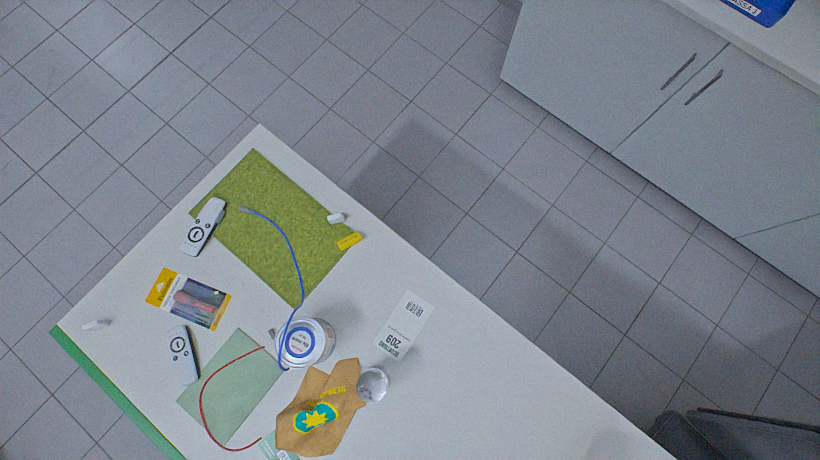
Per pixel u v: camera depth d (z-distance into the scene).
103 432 1.714
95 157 2.032
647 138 1.703
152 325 0.948
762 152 1.401
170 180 2.000
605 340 1.803
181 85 2.134
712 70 1.292
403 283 0.971
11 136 2.062
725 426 1.134
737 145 1.444
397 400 0.906
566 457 0.876
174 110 2.096
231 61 2.170
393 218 1.948
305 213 1.011
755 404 1.735
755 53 1.150
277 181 1.033
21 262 1.899
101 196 1.979
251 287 0.970
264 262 0.980
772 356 1.784
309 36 2.208
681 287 1.861
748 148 1.424
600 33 1.457
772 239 1.681
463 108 2.095
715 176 1.621
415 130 2.064
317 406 0.836
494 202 1.966
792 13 1.163
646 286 1.863
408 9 2.250
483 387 0.912
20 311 1.842
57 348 1.801
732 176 1.565
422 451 0.880
